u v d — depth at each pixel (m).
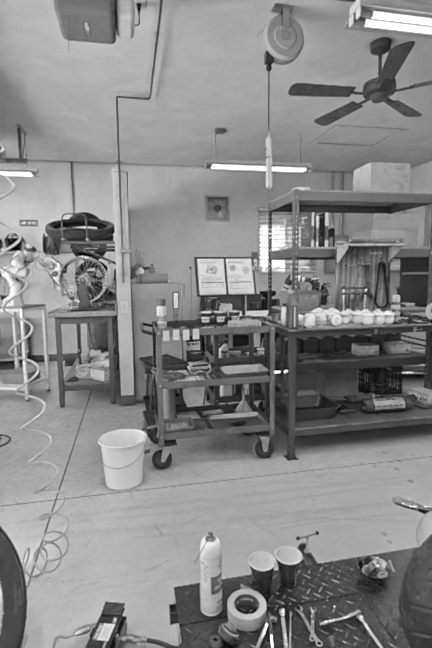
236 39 2.742
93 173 5.708
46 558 1.588
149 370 3.422
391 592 1.320
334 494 2.256
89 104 3.756
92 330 5.499
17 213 5.569
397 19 1.890
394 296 3.215
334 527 1.965
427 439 2.973
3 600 1.255
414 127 4.473
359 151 5.342
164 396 2.811
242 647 1.134
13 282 4.035
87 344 5.615
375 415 2.906
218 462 2.656
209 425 2.758
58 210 5.668
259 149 5.197
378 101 2.845
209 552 1.215
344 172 6.438
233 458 2.710
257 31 2.654
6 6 2.375
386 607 1.261
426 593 0.935
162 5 2.384
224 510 2.118
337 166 6.089
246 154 5.409
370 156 5.581
